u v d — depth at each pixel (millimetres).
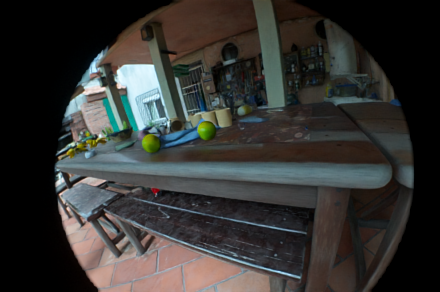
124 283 922
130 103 6577
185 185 523
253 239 566
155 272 983
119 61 2806
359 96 2550
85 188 1424
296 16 2397
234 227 637
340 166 250
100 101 5478
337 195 310
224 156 403
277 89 1630
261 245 536
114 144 1257
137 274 980
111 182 2267
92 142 1548
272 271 449
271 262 472
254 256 503
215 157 410
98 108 5449
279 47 1435
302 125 542
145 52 2837
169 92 2227
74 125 4697
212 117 834
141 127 6981
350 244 900
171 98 2265
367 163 241
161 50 1991
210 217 720
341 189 299
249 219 662
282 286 508
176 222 730
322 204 334
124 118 3131
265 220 639
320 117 630
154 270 998
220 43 3285
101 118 5598
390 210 1031
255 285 816
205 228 662
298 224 586
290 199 374
